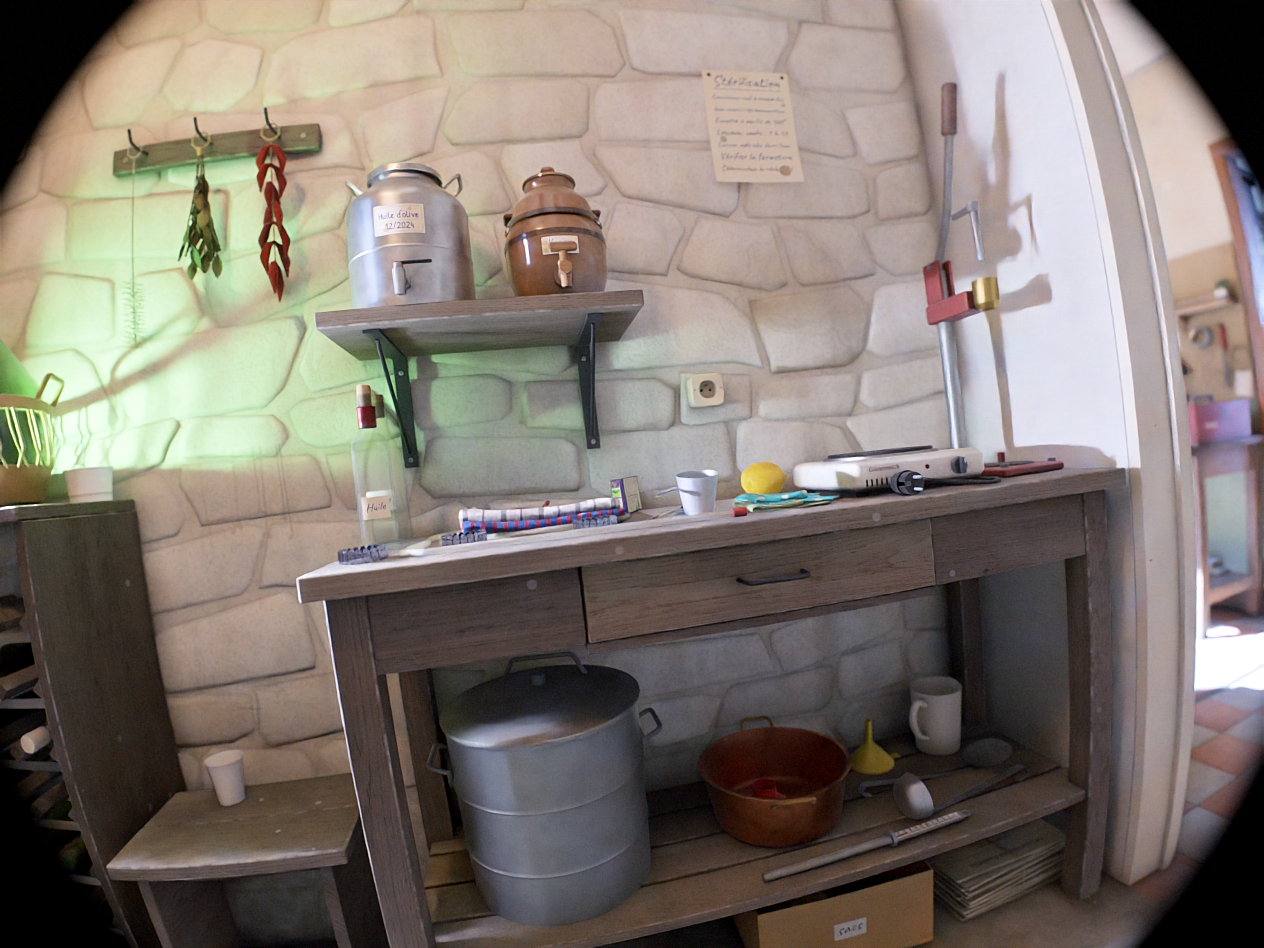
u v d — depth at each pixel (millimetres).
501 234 1220
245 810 967
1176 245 2441
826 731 1351
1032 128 1085
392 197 938
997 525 954
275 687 1140
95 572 936
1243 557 2293
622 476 1265
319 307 1156
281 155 1062
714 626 867
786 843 995
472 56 1204
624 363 1262
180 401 1106
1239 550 2313
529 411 1227
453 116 1197
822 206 1347
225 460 1129
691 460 1293
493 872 890
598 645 837
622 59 1264
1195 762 1338
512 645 816
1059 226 1072
